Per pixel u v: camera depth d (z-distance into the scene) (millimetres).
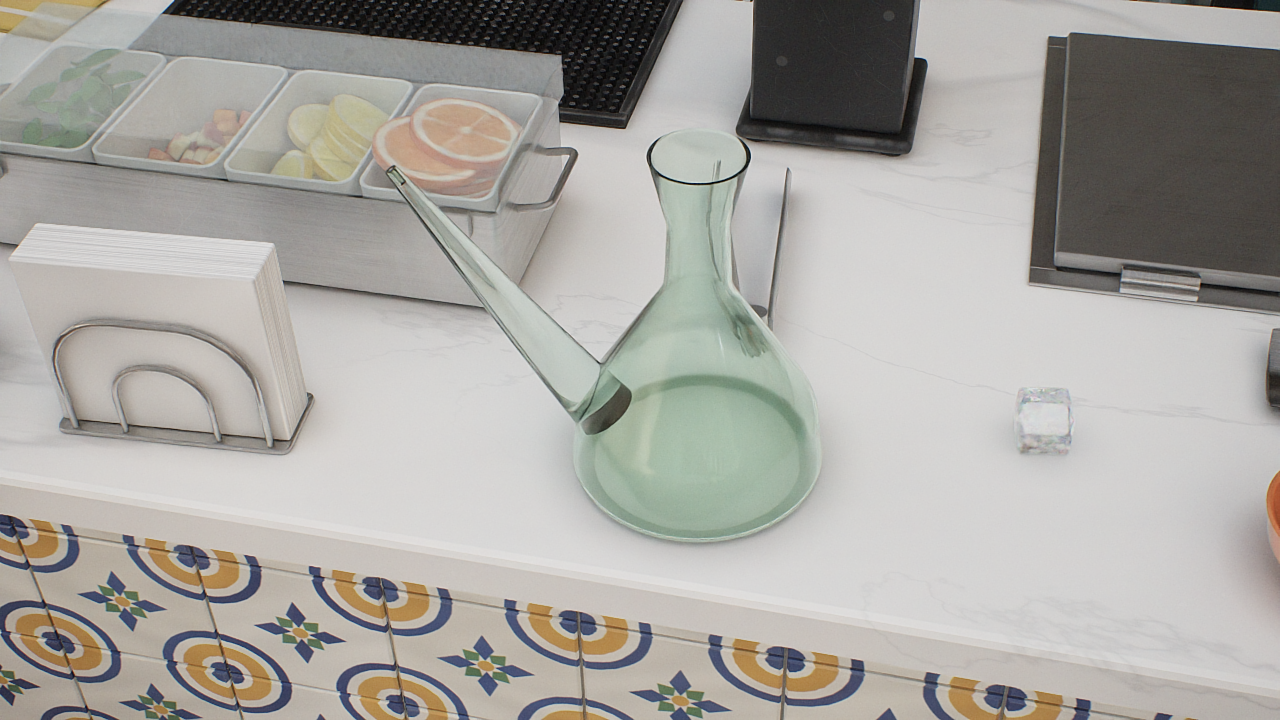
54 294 901
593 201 1145
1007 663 832
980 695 1077
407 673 1221
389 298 1062
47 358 937
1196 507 895
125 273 881
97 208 1068
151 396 943
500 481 924
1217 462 923
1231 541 875
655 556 875
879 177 1160
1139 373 985
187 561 1195
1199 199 1099
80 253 892
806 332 1024
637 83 1253
